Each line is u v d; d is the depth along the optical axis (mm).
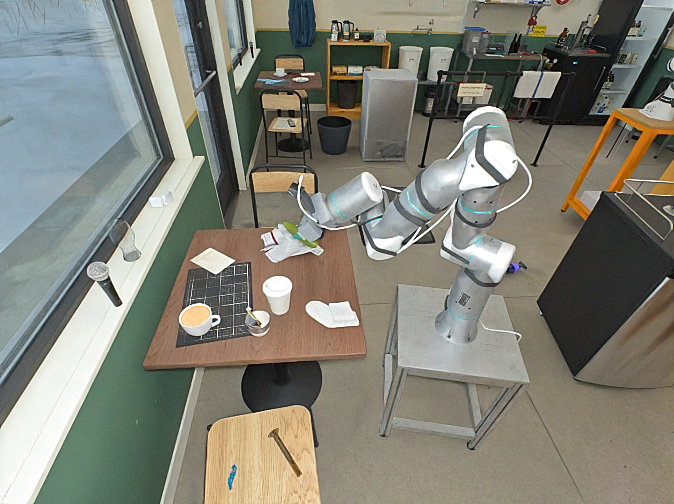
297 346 1055
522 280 2369
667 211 1499
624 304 1462
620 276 1494
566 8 4464
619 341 1516
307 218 1051
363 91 3602
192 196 1729
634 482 1428
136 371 1127
